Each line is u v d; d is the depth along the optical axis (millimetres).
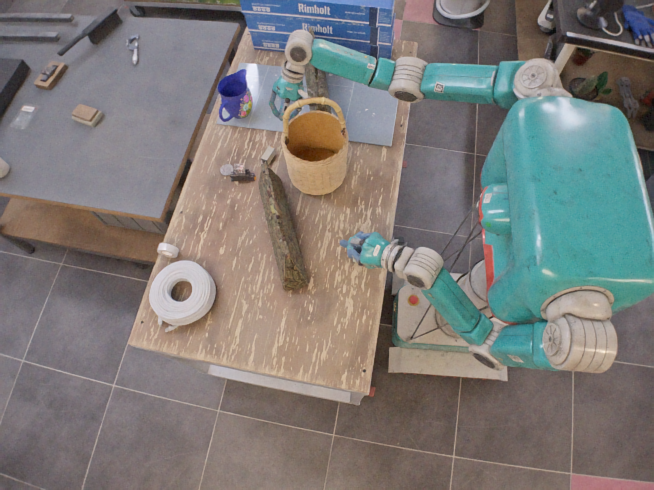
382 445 1698
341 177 1240
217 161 1319
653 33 1476
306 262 1177
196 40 1529
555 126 772
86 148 1346
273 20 1378
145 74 1469
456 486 1626
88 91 1448
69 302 1973
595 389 1753
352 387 1043
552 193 717
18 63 1443
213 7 2574
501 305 841
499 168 935
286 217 1149
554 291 690
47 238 1825
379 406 1760
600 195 710
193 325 1114
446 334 1633
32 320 1940
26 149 1356
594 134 762
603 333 650
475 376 1669
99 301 1972
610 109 791
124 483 1654
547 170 736
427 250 880
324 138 1267
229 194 1270
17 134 1384
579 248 675
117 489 1644
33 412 1769
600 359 646
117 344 1888
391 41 1385
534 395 1755
